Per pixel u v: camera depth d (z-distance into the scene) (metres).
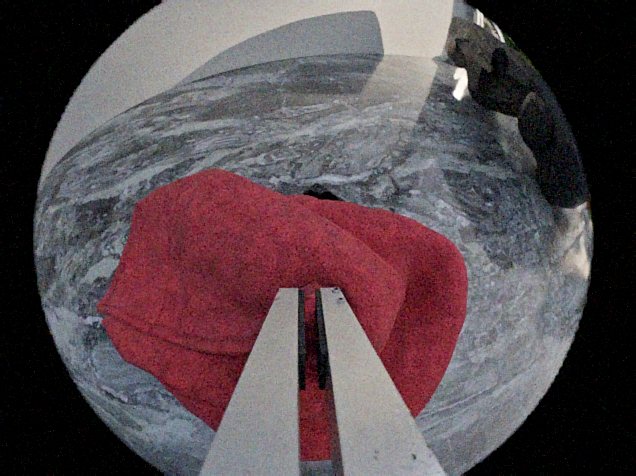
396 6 0.313
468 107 0.333
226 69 0.326
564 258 0.187
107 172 0.205
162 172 0.205
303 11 0.285
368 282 0.101
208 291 0.124
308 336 0.084
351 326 0.071
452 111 0.310
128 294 0.136
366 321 0.095
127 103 0.269
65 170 0.211
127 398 0.105
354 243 0.116
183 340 0.114
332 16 0.311
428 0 0.294
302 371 0.065
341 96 0.290
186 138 0.232
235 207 0.125
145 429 0.095
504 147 0.282
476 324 0.150
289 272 0.106
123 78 0.228
